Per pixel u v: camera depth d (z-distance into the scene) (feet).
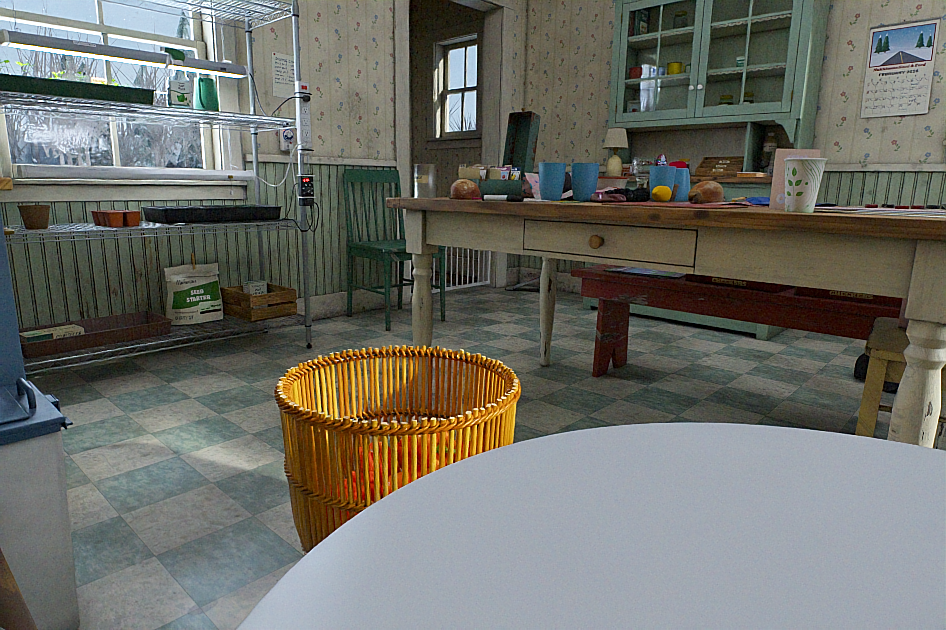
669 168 6.336
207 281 8.852
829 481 0.663
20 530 3.144
